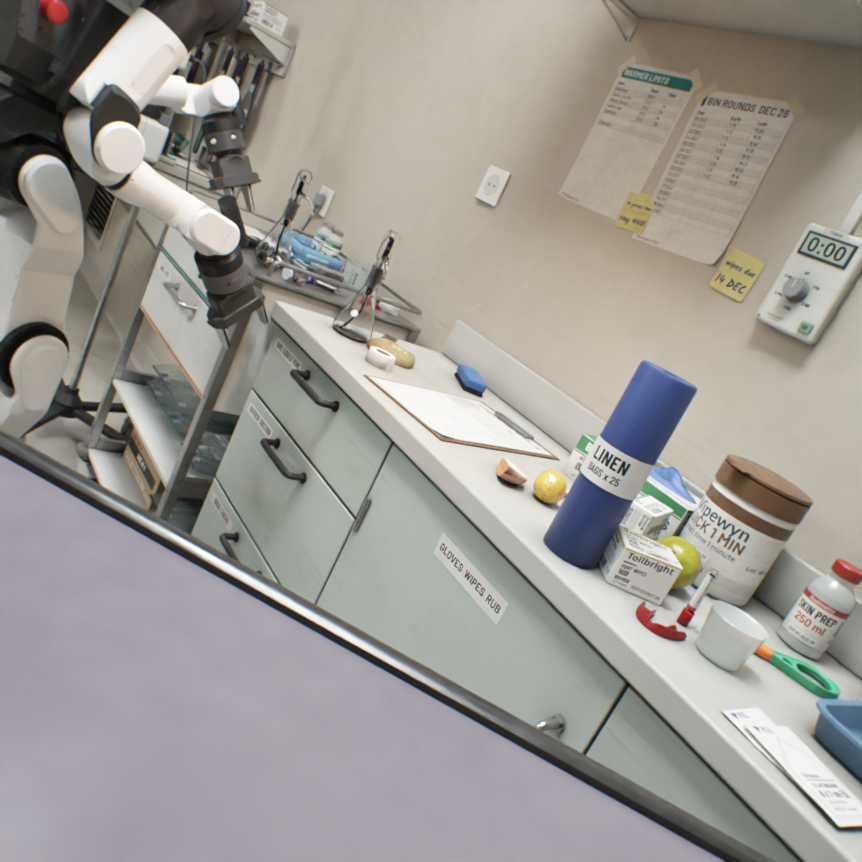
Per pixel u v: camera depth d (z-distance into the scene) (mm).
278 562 1410
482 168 1906
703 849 300
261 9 2723
